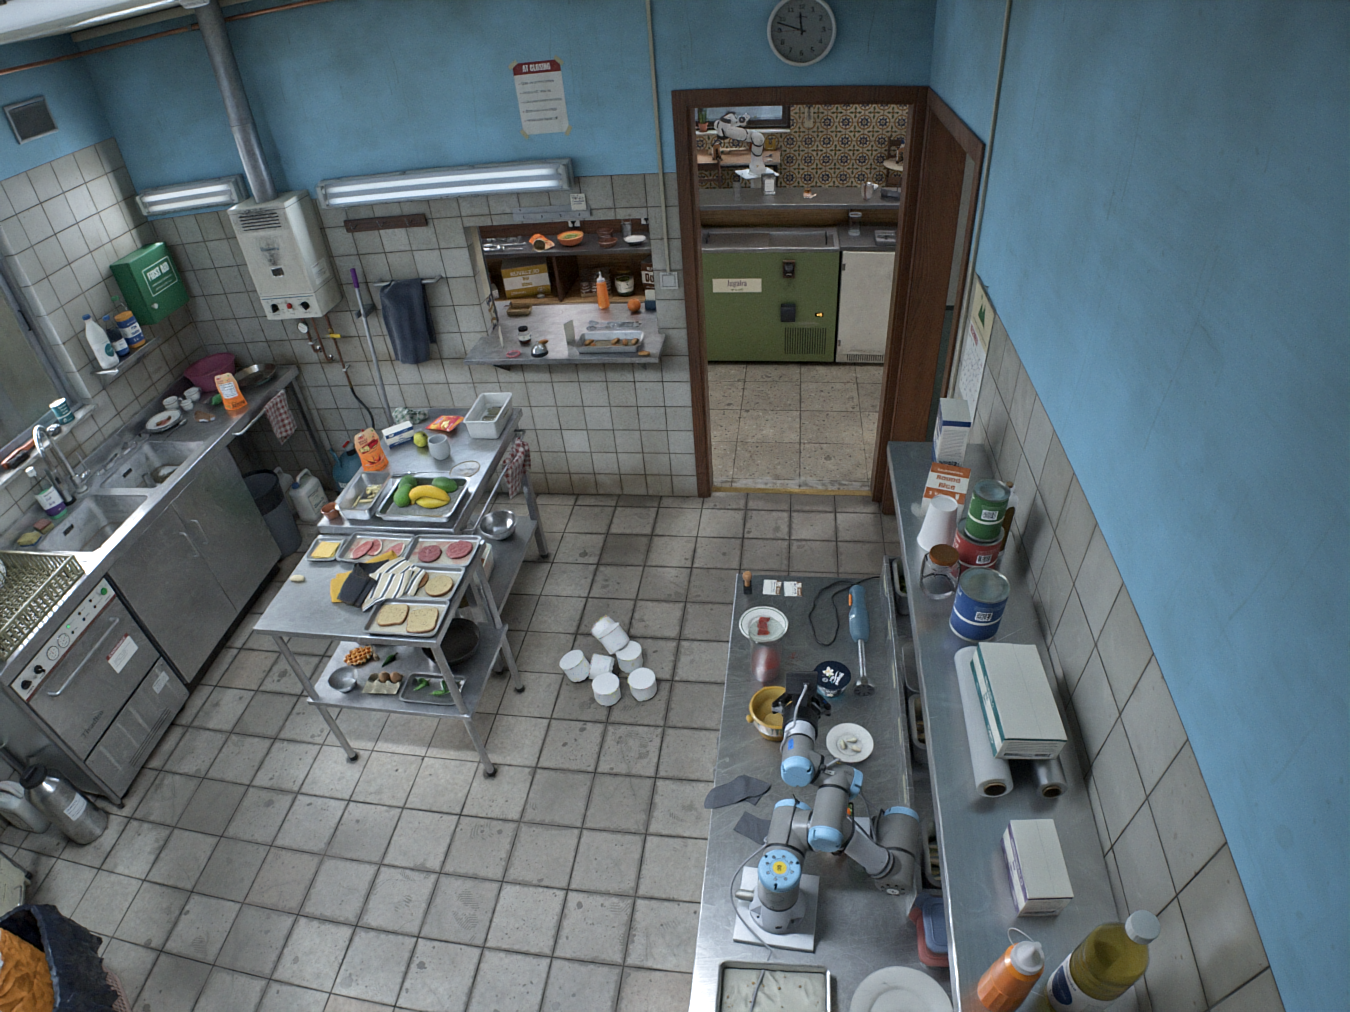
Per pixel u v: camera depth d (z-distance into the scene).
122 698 2.883
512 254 5.158
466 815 2.847
